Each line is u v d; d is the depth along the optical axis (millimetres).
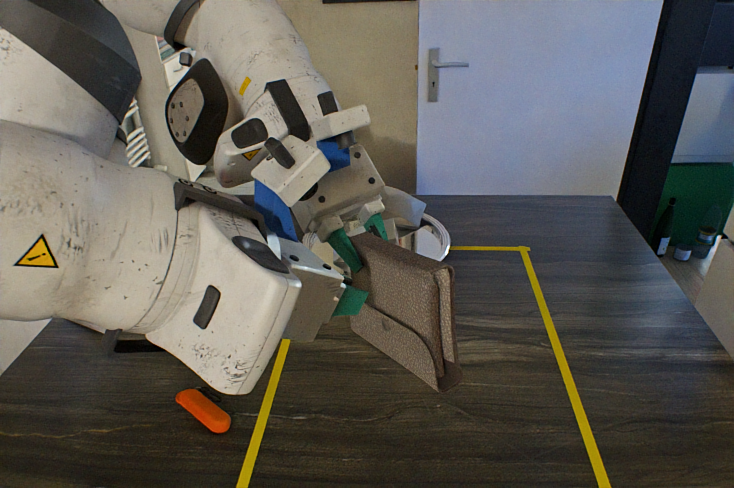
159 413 805
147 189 241
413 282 382
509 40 1846
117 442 760
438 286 380
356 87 2104
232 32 452
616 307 987
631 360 865
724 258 1134
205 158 511
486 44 1851
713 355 865
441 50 1857
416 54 2022
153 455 738
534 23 1817
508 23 1815
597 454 712
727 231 1123
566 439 736
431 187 2149
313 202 424
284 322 236
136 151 3142
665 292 1021
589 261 1127
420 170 2106
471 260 1148
